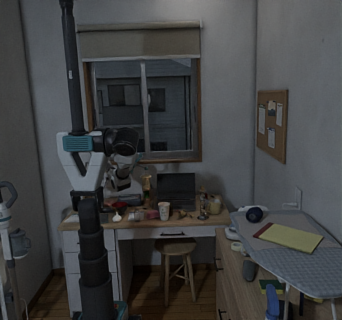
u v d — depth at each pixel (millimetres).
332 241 1113
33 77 2343
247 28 2283
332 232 1270
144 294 2380
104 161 1397
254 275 1268
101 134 1347
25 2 2235
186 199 2380
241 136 2447
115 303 1691
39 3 2237
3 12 2024
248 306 1088
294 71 1604
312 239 1113
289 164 1722
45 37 2285
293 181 1672
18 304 1852
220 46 2307
